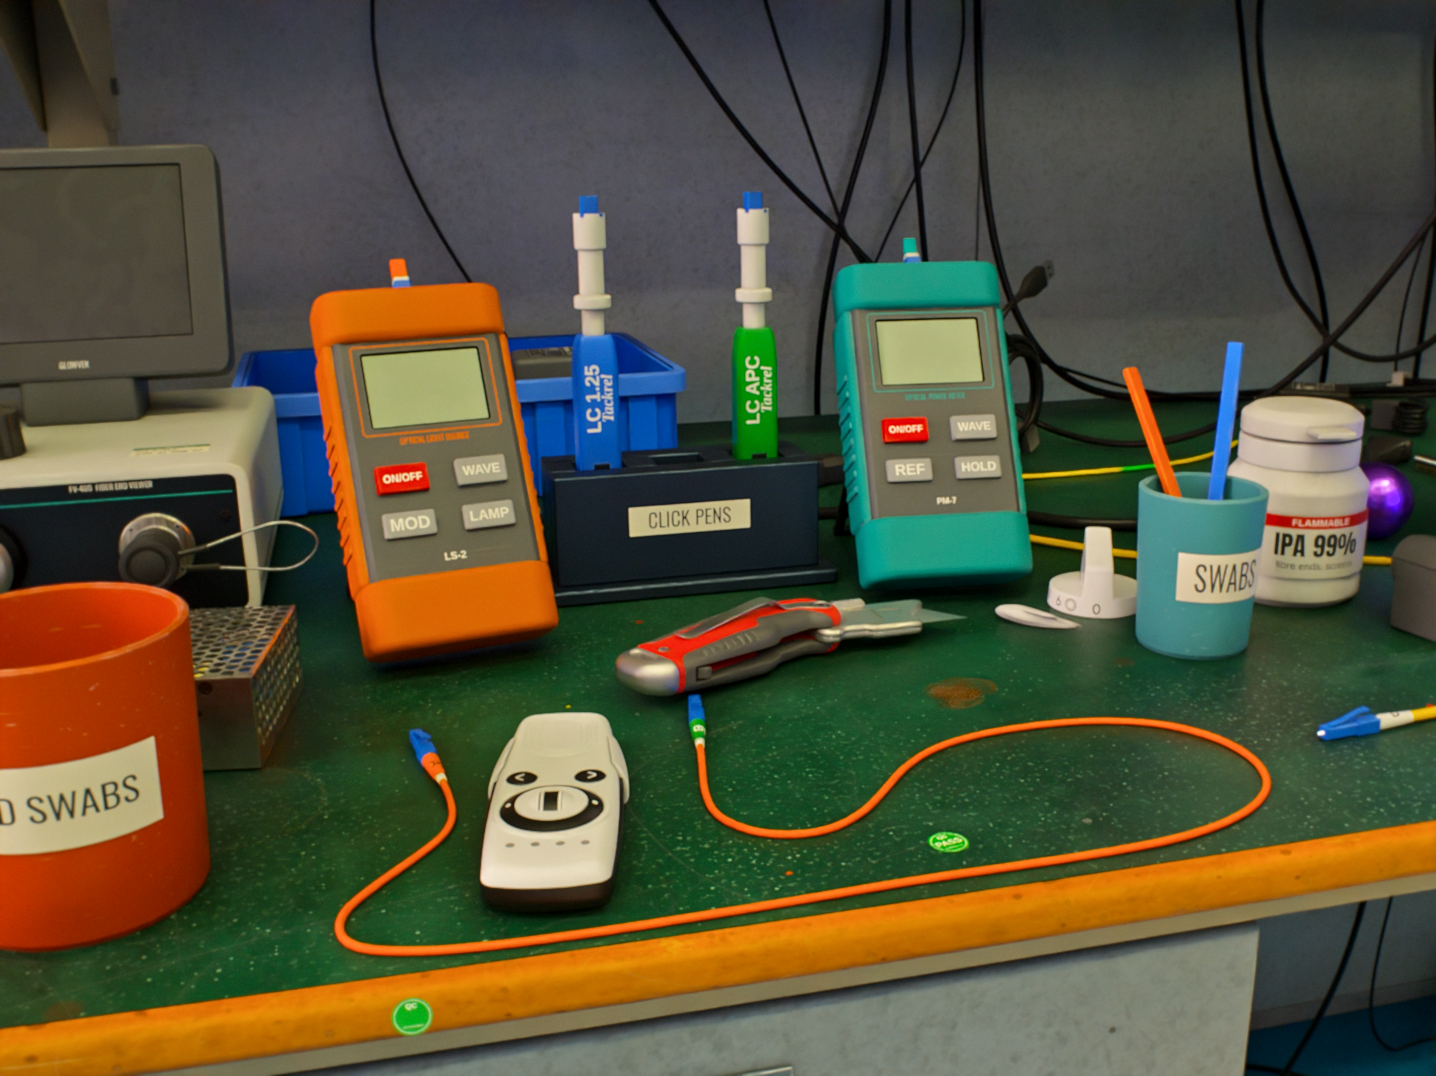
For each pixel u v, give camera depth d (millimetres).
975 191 1174
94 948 399
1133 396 630
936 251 1180
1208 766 505
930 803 481
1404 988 1534
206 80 1010
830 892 421
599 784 460
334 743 534
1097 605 659
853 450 689
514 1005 388
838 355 711
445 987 383
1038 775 501
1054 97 1169
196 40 1002
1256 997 1487
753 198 683
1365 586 700
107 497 616
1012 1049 488
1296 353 1290
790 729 542
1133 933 484
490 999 386
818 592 702
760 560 711
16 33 828
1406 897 1502
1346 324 888
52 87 882
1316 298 1280
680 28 1081
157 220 711
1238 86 1206
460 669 607
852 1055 472
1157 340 1252
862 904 419
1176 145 1207
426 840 460
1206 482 631
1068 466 957
